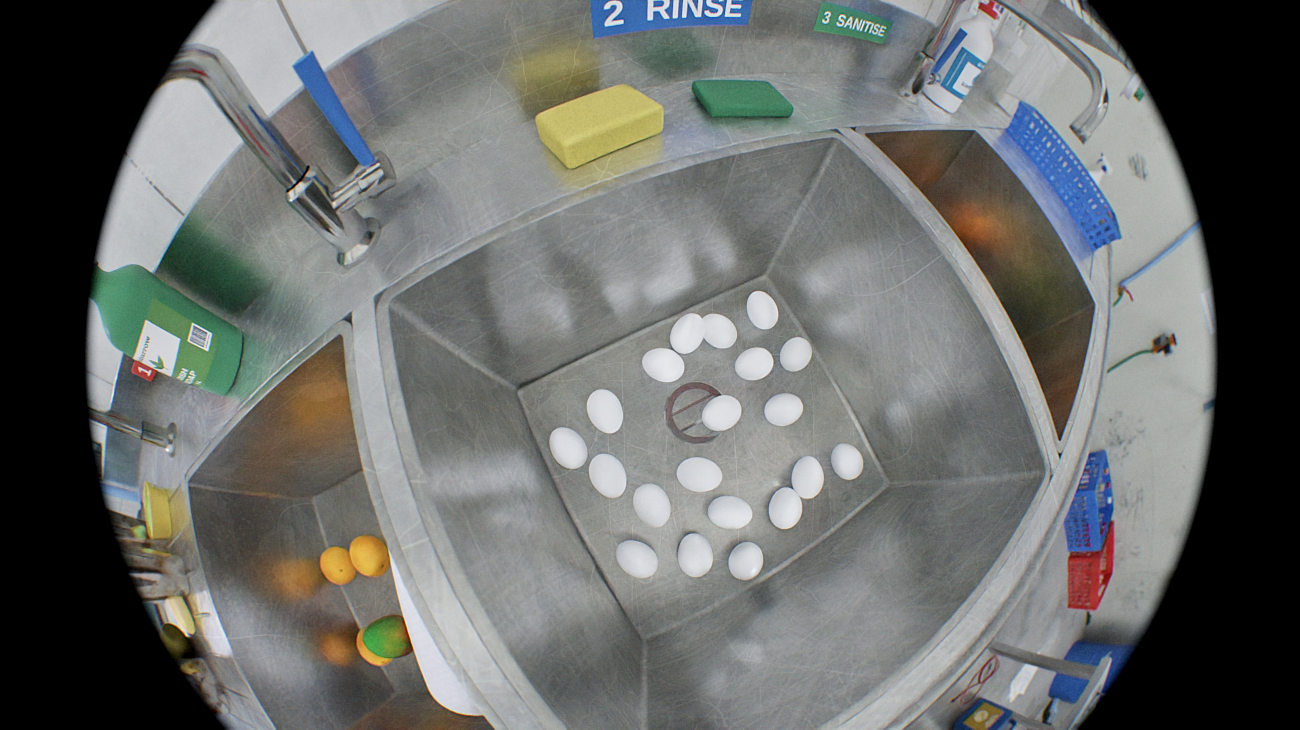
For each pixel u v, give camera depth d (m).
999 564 0.137
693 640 0.303
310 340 0.185
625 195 0.237
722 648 0.263
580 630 0.225
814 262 0.399
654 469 0.423
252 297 0.194
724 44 0.252
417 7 0.116
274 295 0.200
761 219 0.359
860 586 0.243
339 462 0.340
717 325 0.444
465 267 0.218
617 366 0.466
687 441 0.434
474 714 0.208
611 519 0.401
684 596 0.369
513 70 0.203
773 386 0.460
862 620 0.195
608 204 0.238
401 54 0.136
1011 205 0.350
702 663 0.250
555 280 0.289
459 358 0.300
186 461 0.129
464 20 0.140
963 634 0.121
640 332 0.480
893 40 0.269
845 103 0.293
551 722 0.114
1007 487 0.197
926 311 0.267
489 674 0.123
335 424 0.271
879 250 0.293
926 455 0.325
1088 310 0.249
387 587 0.344
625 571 0.353
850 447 0.395
